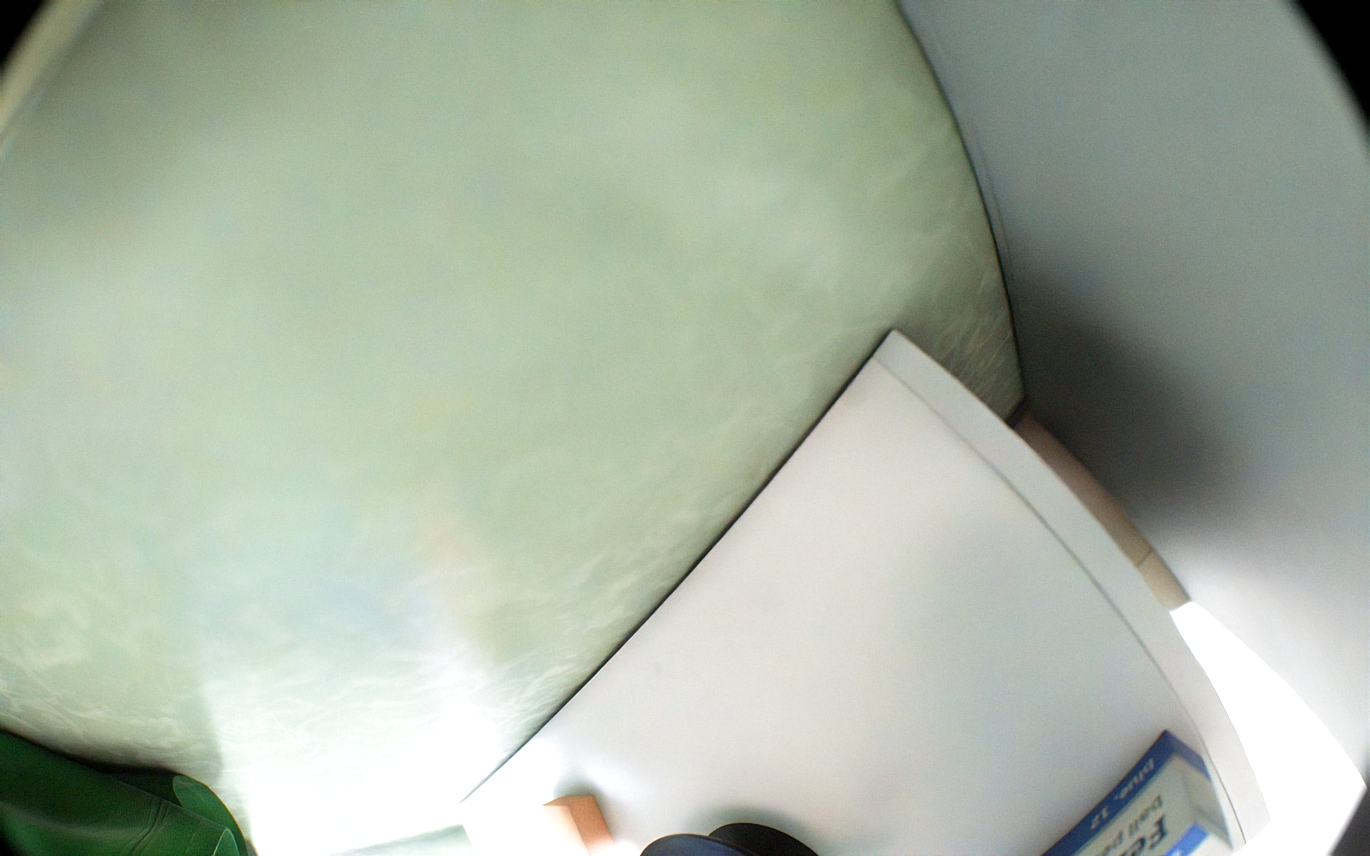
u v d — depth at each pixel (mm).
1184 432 148
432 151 68
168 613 88
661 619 276
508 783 401
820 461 216
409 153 66
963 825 143
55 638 52
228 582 99
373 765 255
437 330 95
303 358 80
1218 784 62
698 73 82
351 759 230
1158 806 64
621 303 118
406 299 86
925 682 171
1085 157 80
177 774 130
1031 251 167
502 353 109
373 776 272
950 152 136
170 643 94
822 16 80
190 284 54
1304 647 72
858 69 96
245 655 120
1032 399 496
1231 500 128
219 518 87
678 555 246
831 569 208
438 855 639
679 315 131
